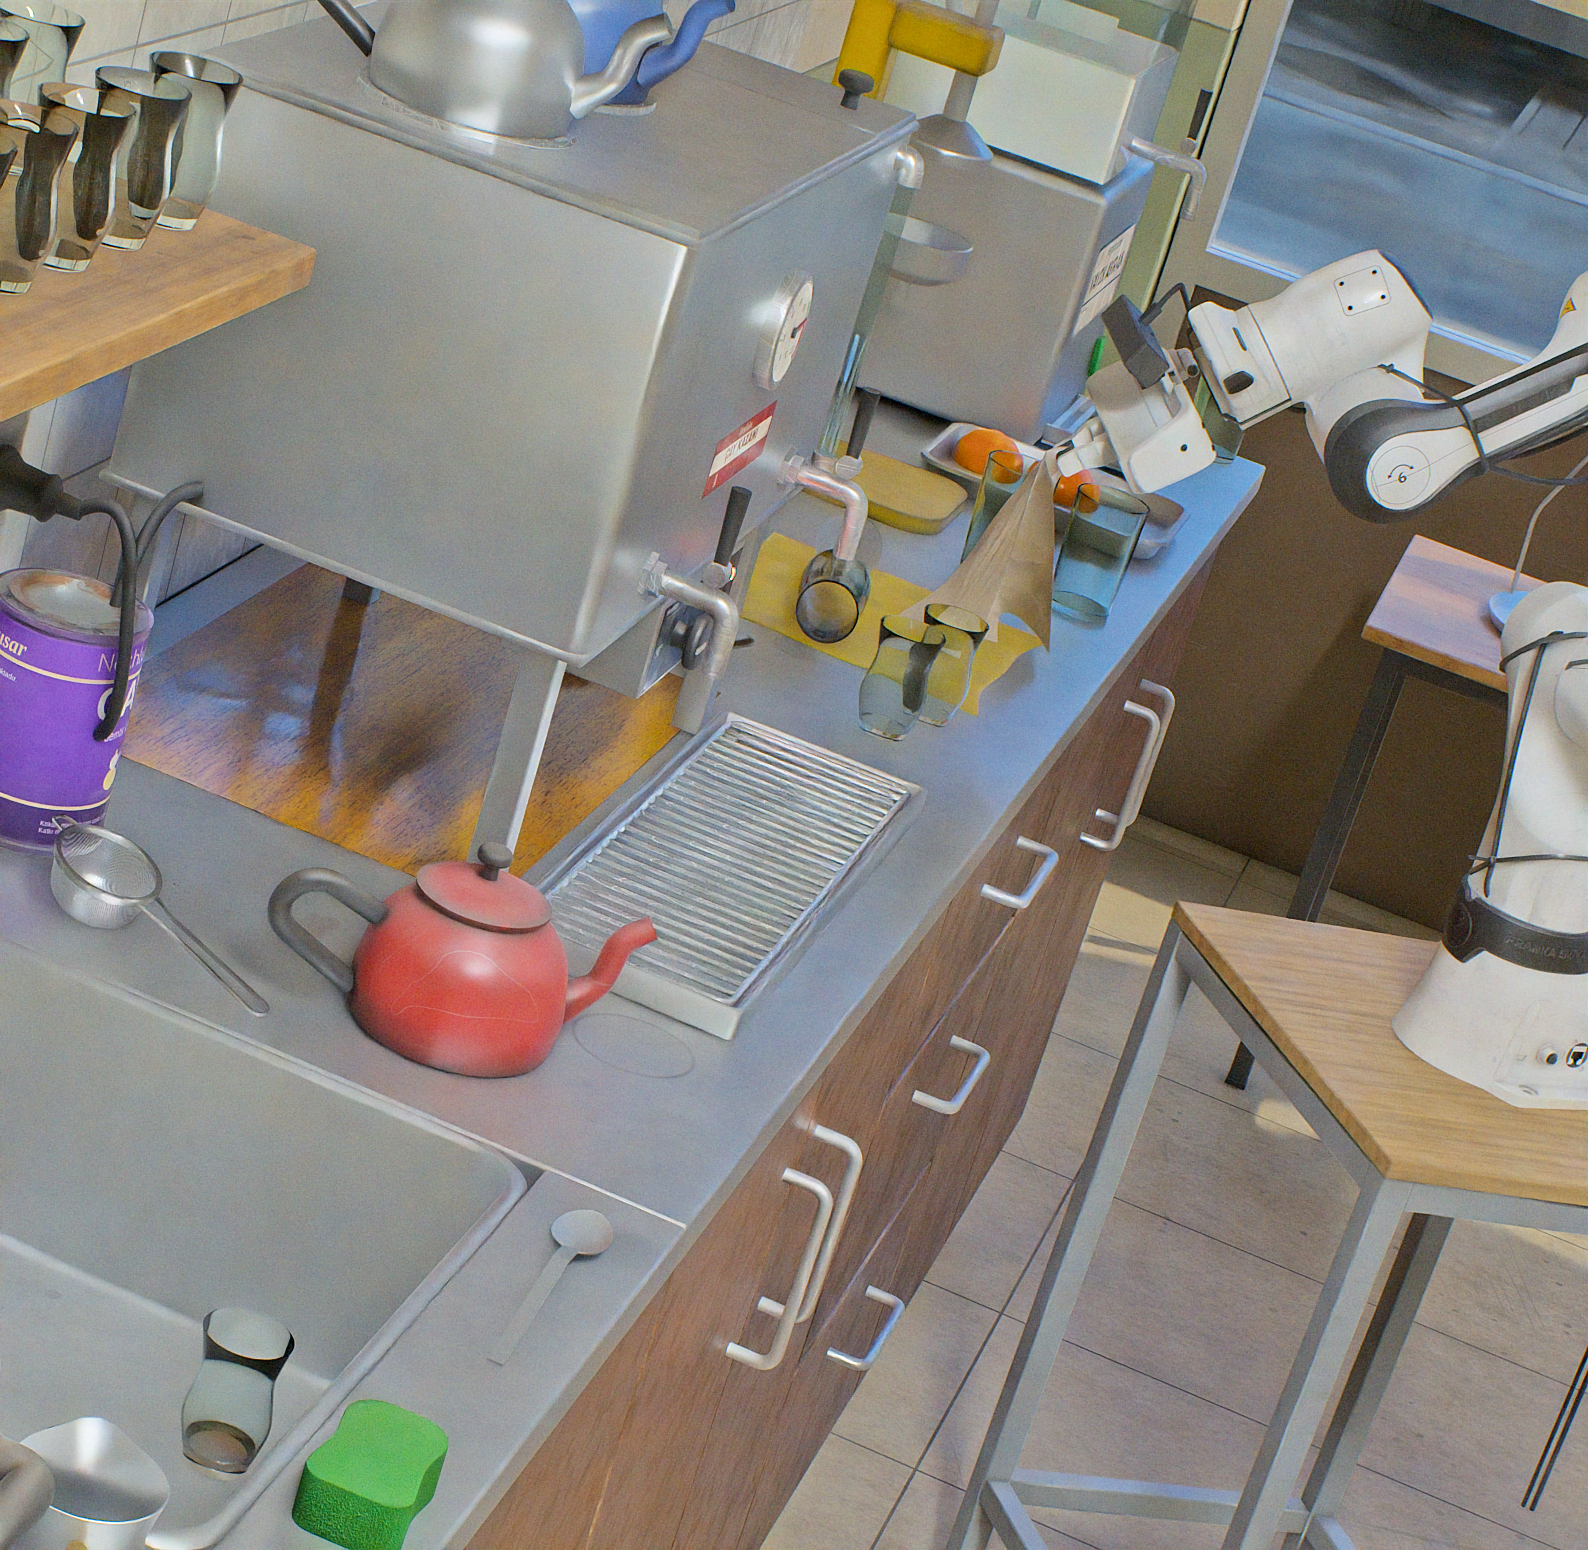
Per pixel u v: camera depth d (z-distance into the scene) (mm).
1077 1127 4854
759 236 2530
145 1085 2400
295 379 2505
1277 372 3252
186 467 2550
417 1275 2370
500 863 2409
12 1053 2428
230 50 2486
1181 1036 5197
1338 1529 3837
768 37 4142
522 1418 2069
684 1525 2973
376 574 2524
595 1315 2187
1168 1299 4499
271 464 2528
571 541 2470
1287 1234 4737
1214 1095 5052
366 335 2479
